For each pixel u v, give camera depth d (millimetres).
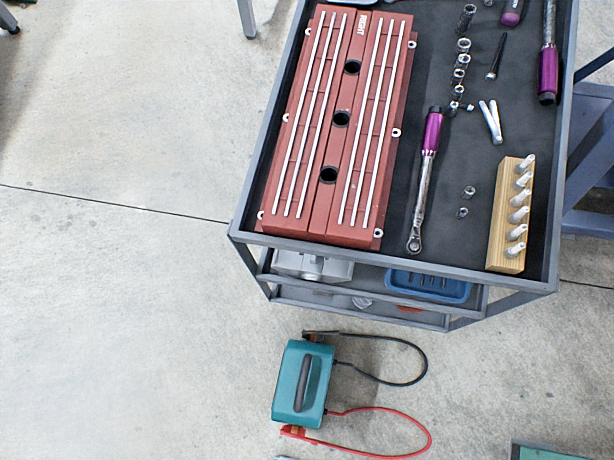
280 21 1986
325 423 1514
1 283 1668
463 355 1571
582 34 1943
